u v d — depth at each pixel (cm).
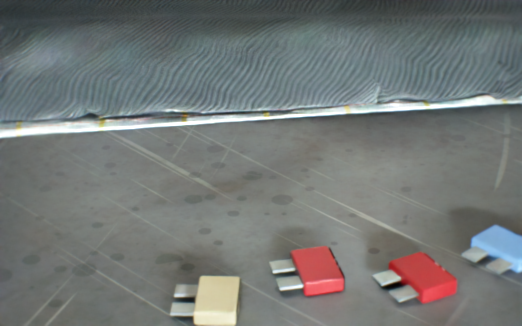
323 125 44.6
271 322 33.2
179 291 34.1
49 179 41.0
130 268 35.8
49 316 33.6
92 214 38.8
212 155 42.5
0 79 43.9
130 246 37.0
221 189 40.2
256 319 33.3
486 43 45.6
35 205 39.4
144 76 44.0
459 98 46.0
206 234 37.6
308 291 34.2
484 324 32.9
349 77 44.6
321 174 41.1
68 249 36.8
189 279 35.2
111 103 44.0
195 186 40.4
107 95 43.9
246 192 40.0
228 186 40.4
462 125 44.4
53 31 47.6
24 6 54.3
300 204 39.2
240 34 46.3
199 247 36.9
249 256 36.3
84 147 43.2
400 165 41.6
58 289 34.8
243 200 39.5
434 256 36.1
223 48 45.0
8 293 34.6
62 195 40.0
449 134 43.7
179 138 43.8
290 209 38.9
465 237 37.1
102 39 46.7
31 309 33.9
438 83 44.8
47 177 41.2
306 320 33.2
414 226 37.8
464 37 46.0
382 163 41.7
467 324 32.9
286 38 45.7
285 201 39.4
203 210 38.9
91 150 43.0
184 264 36.0
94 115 45.5
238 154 42.5
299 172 41.2
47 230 37.9
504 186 40.1
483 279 34.9
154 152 42.8
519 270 35.1
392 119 45.0
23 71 44.3
